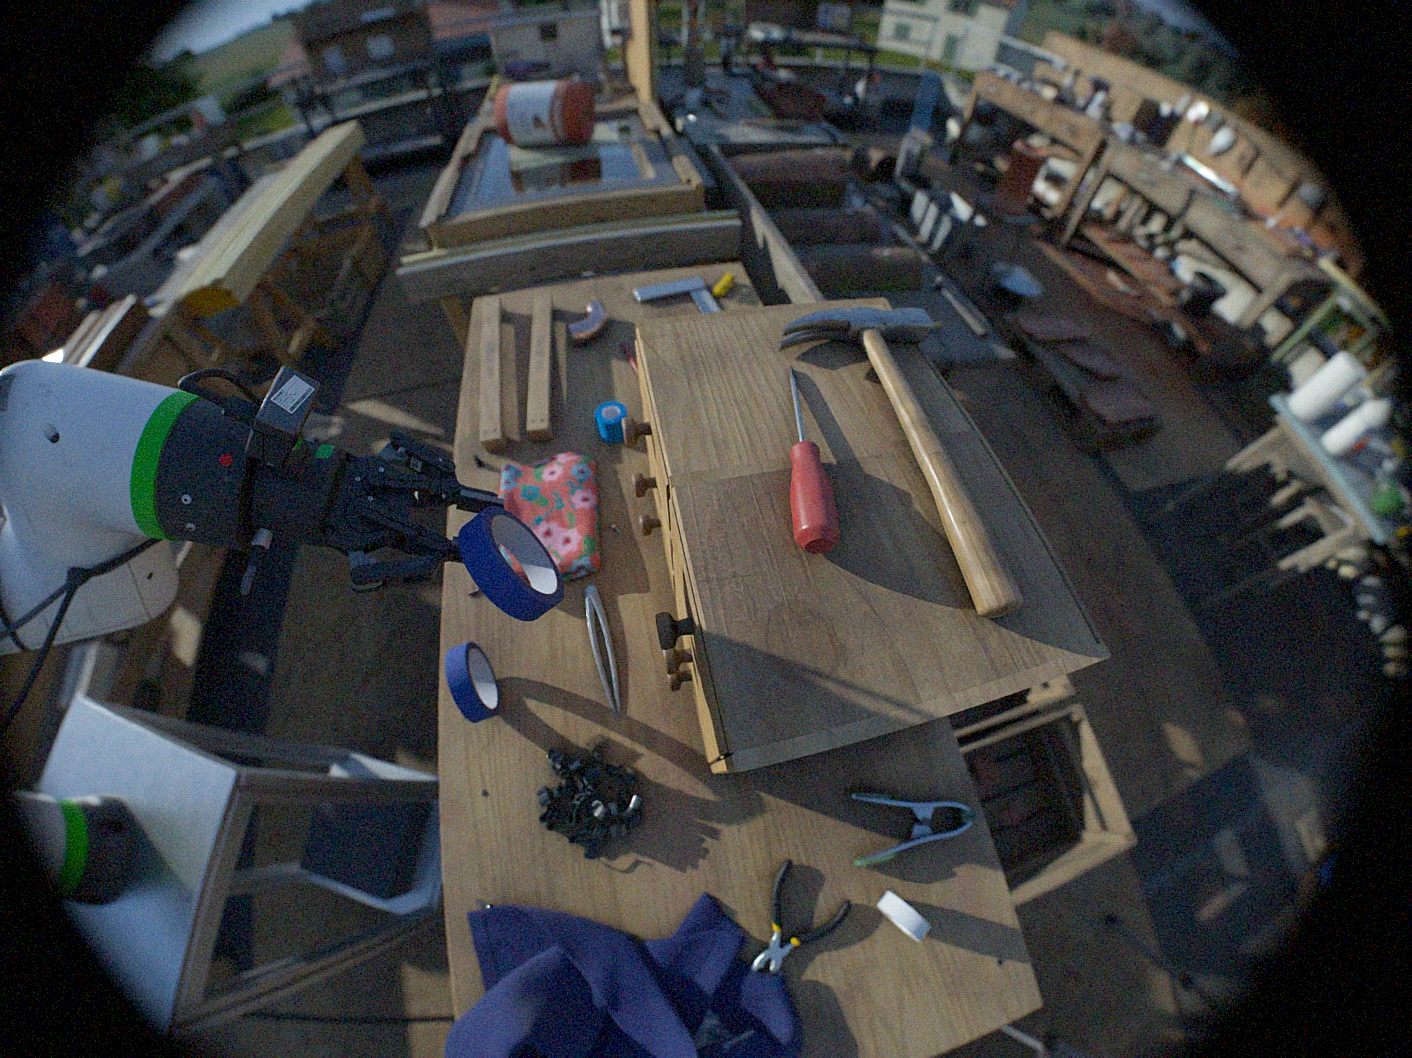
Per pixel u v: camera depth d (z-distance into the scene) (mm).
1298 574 1452
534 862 472
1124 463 1841
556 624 616
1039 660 293
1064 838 1083
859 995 401
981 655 296
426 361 2148
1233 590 1342
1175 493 1772
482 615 622
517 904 449
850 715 278
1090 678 1364
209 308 1437
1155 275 2424
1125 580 1545
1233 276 2171
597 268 1133
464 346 1364
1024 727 1035
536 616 350
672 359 442
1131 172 2175
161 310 1113
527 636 607
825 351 451
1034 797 1190
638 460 757
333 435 1911
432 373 2100
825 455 382
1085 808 1034
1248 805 1107
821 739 271
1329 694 1261
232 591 1528
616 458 759
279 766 1219
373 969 964
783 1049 362
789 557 334
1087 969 935
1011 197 2081
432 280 1052
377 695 1349
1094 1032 844
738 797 510
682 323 472
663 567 660
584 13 2045
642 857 478
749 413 406
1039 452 1859
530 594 324
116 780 444
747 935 437
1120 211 2824
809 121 1722
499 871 466
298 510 266
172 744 479
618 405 752
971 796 502
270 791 527
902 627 307
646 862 475
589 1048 340
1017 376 2111
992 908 437
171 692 1117
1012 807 1172
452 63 2966
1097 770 995
